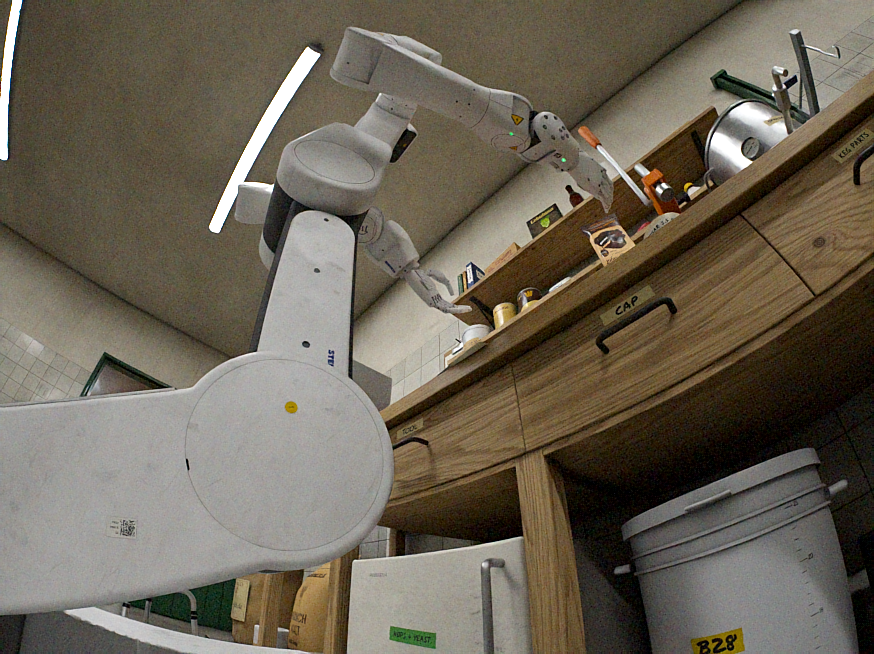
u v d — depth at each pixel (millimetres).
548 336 561
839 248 237
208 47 1435
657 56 1481
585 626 431
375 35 452
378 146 576
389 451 248
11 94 1167
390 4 1388
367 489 222
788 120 367
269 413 219
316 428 231
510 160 2097
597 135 1679
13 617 123
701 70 1211
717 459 577
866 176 211
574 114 1836
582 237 1299
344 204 457
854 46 506
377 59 462
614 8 1316
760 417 440
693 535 321
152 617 1589
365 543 1604
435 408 703
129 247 2453
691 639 262
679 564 324
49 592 85
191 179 2079
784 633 183
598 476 564
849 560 328
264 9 1332
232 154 1985
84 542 113
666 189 664
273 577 941
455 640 425
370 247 813
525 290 1350
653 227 469
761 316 303
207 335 3349
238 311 3094
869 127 204
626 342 443
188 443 179
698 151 976
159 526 143
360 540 200
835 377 365
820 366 335
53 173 1783
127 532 130
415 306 2386
